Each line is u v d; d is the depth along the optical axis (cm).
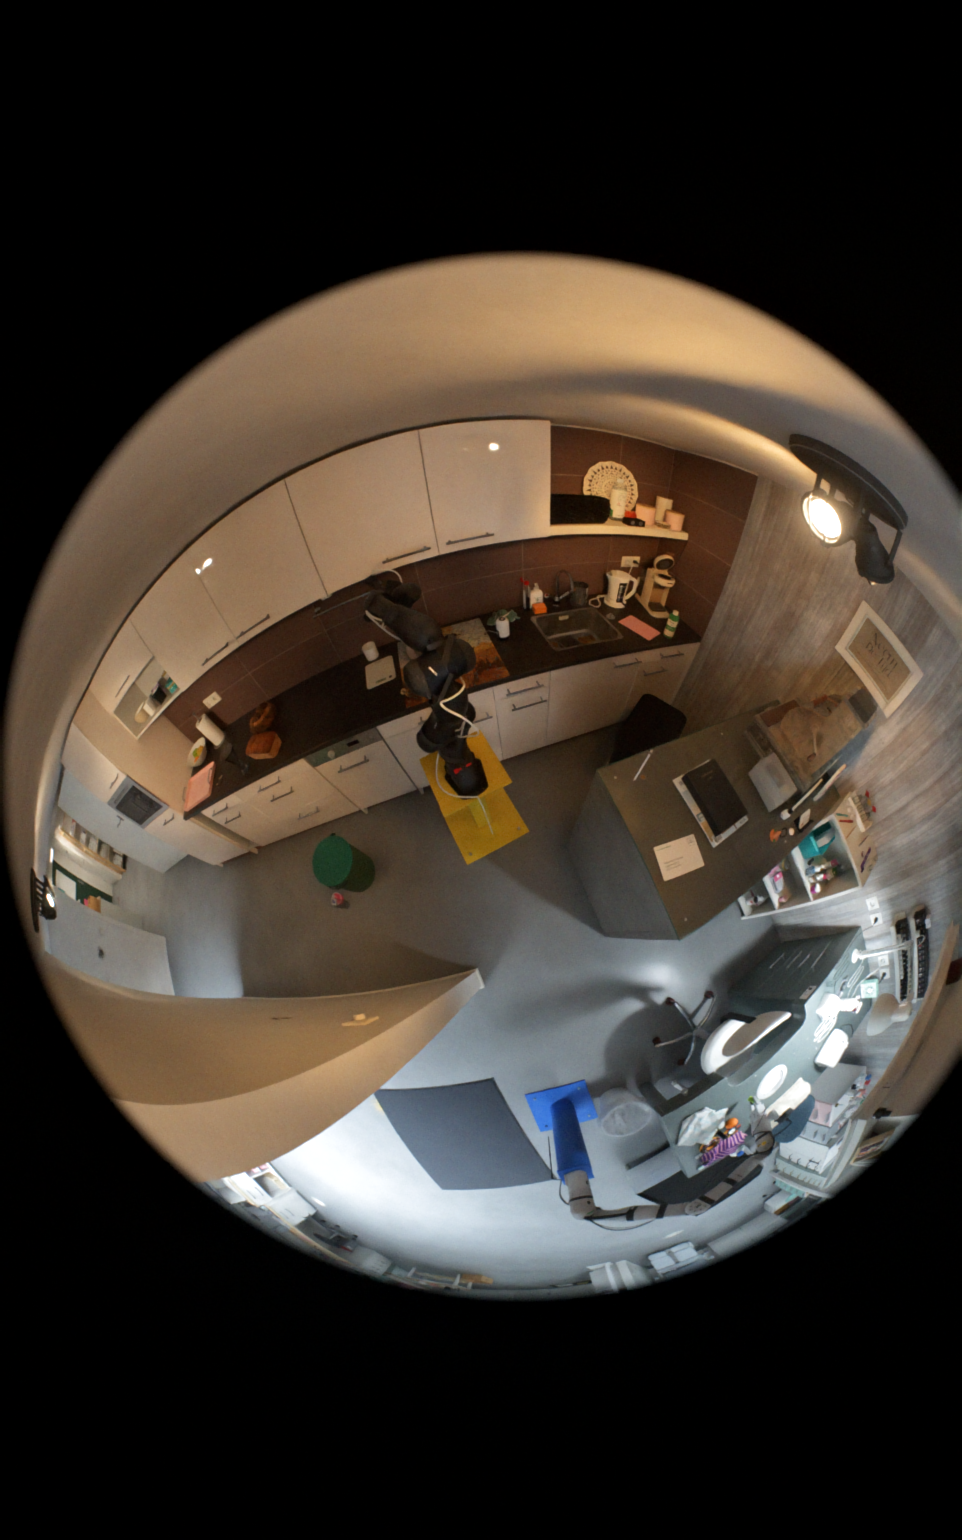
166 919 135.6
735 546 99.3
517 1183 59.9
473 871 182.3
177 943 126.5
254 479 25.6
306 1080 17.8
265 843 174.9
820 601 69.6
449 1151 78.8
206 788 116.6
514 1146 84.4
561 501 98.8
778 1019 60.1
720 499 87.2
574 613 172.0
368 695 140.3
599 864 131.9
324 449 35.8
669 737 147.8
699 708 188.0
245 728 137.8
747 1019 73.2
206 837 134.8
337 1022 55.7
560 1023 135.0
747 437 18.3
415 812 202.0
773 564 84.2
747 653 129.1
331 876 146.9
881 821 64.3
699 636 160.4
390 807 204.1
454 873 181.8
